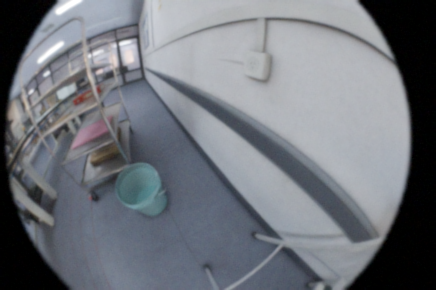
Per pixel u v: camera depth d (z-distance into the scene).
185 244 0.562
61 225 0.316
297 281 0.226
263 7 0.187
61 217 0.379
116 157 0.854
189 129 1.248
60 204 0.475
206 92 0.700
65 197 0.569
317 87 0.206
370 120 0.090
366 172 0.108
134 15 1.978
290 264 0.361
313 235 0.280
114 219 0.609
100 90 0.730
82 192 0.698
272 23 0.214
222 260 0.478
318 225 0.263
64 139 1.354
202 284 0.346
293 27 0.173
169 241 0.567
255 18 0.238
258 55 0.285
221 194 0.852
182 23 0.596
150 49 1.852
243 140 0.566
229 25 0.341
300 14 0.124
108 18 1.406
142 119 1.728
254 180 0.588
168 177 0.963
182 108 1.214
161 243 0.549
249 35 0.303
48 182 0.568
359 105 0.113
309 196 0.294
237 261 0.465
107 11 1.040
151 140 1.335
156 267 0.408
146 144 1.281
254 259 0.459
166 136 1.391
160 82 1.815
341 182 0.189
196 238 0.598
